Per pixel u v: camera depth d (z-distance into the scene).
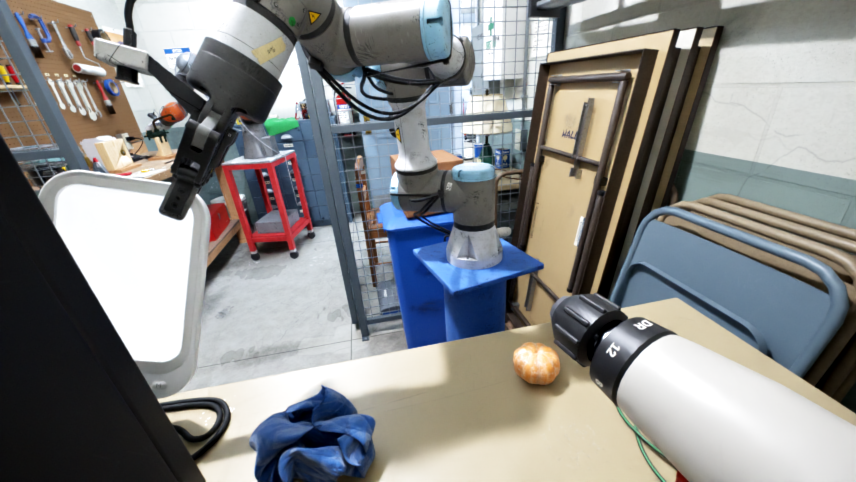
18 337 0.189
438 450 0.374
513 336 0.534
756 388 0.139
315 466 0.326
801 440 0.121
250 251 2.879
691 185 0.998
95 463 0.224
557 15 1.375
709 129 0.922
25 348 0.191
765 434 0.127
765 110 0.787
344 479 0.352
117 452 0.243
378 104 3.315
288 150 2.953
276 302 2.316
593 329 0.202
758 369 0.447
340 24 0.387
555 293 1.379
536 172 1.442
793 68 0.725
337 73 0.443
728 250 0.748
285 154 2.786
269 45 0.329
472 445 0.377
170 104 2.459
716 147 0.911
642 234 0.952
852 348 0.618
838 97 0.663
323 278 2.578
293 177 3.298
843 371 0.630
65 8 2.245
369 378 0.473
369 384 0.464
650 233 0.930
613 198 1.026
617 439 0.373
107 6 2.687
